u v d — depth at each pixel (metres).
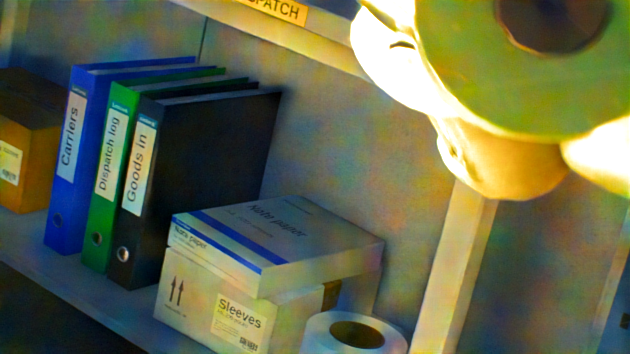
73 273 2.106
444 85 0.066
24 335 2.390
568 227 2.057
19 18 2.662
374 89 2.246
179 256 1.971
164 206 2.079
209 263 1.938
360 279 2.070
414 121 2.206
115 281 2.105
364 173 2.282
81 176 2.120
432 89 0.106
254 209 2.078
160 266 2.128
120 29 2.597
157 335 1.969
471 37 0.066
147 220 2.059
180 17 2.496
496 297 2.153
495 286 2.152
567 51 0.065
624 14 0.065
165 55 2.532
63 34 2.699
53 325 2.452
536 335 2.117
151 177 2.029
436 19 0.066
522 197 0.114
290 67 2.350
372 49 0.106
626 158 0.067
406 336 2.162
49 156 2.284
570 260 2.062
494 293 2.154
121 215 2.077
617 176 0.069
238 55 2.420
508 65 0.066
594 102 0.065
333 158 2.319
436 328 1.460
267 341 1.899
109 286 2.091
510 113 0.066
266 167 2.414
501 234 2.132
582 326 2.064
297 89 2.347
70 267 2.125
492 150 0.109
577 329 2.070
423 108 0.109
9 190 2.284
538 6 0.065
